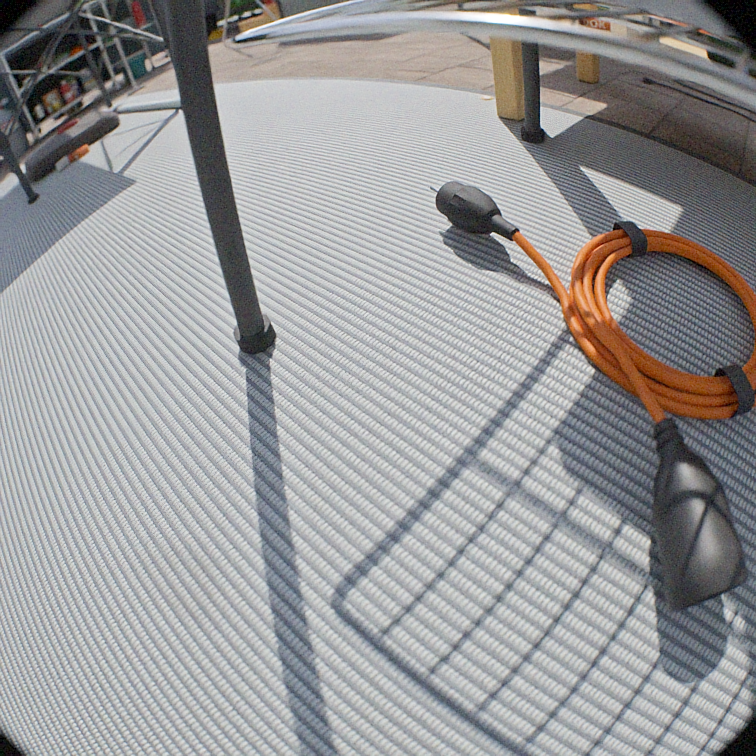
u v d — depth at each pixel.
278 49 1.468
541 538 0.242
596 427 0.276
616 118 0.577
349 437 0.308
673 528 0.190
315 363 0.354
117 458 0.333
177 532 0.284
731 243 0.358
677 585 0.174
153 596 0.257
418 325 0.358
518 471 0.270
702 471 0.195
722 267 0.316
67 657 0.230
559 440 0.276
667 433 0.225
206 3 2.716
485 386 0.312
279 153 0.634
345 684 0.210
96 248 0.586
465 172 0.496
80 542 0.290
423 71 0.837
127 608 0.253
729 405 0.257
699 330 0.302
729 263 0.341
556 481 0.260
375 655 0.219
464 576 0.238
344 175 0.539
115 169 0.840
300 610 0.241
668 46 0.420
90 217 0.684
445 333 0.348
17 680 0.215
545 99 0.647
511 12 0.438
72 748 0.182
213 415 0.341
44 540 0.295
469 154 0.525
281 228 0.485
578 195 0.437
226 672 0.221
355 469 0.293
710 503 0.180
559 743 0.165
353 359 0.349
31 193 0.934
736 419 0.250
